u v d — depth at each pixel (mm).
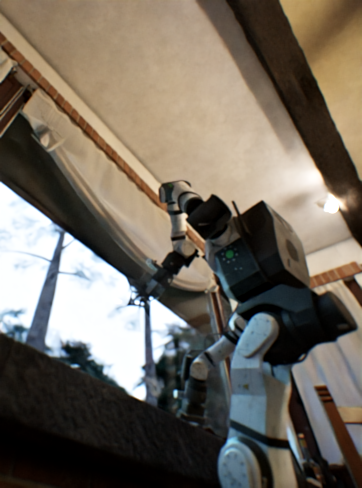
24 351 702
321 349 2456
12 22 1808
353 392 2194
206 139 2245
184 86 2006
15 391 642
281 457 774
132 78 1987
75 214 2573
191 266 2167
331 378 2295
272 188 2503
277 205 2615
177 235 1437
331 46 1974
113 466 828
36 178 2348
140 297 1299
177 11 1739
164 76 1971
